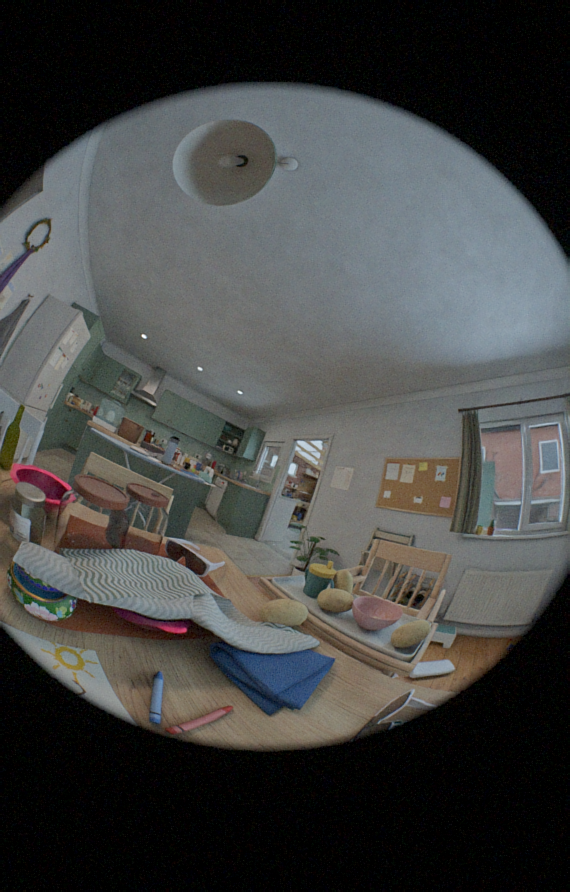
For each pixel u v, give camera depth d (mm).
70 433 2612
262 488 3693
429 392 1897
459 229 429
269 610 256
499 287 533
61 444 2453
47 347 1165
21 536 103
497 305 652
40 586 58
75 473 1305
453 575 847
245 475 4402
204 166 276
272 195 741
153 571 225
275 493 3347
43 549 101
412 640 132
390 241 788
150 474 1752
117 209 777
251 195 352
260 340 2267
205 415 4512
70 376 1956
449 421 1597
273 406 4025
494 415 1150
